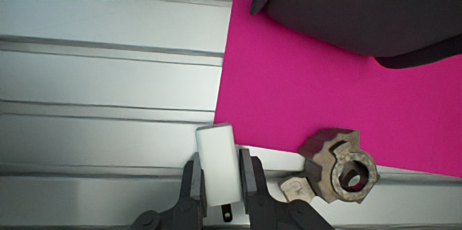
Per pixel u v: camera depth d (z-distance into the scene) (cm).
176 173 17.3
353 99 17.2
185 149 16.1
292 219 10.4
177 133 16.0
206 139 13.0
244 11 16.0
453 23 9.2
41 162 15.1
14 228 16.3
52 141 15.1
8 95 14.7
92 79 15.2
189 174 13.4
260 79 16.4
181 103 15.9
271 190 16.9
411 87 17.7
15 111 15.9
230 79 16.1
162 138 15.9
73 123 15.2
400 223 18.2
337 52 16.9
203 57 17.1
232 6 15.9
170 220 11.0
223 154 13.1
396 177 19.3
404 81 17.6
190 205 11.1
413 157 18.0
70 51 16.1
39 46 15.8
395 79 17.5
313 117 16.9
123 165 15.7
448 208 18.6
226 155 13.1
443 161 18.3
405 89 17.6
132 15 15.2
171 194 16.1
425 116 17.9
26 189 15.1
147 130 15.7
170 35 15.6
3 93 14.6
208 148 13.0
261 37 16.2
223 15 15.9
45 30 14.7
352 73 17.1
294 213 10.5
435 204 18.5
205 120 17.3
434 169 18.3
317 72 16.8
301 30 13.6
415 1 8.6
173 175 17.3
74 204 15.5
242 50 16.1
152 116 16.9
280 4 11.7
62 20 14.8
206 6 15.7
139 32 15.3
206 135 12.9
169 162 16.0
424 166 18.2
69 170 16.5
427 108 17.9
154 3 15.4
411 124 17.8
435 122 18.1
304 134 16.9
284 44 16.4
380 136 17.6
